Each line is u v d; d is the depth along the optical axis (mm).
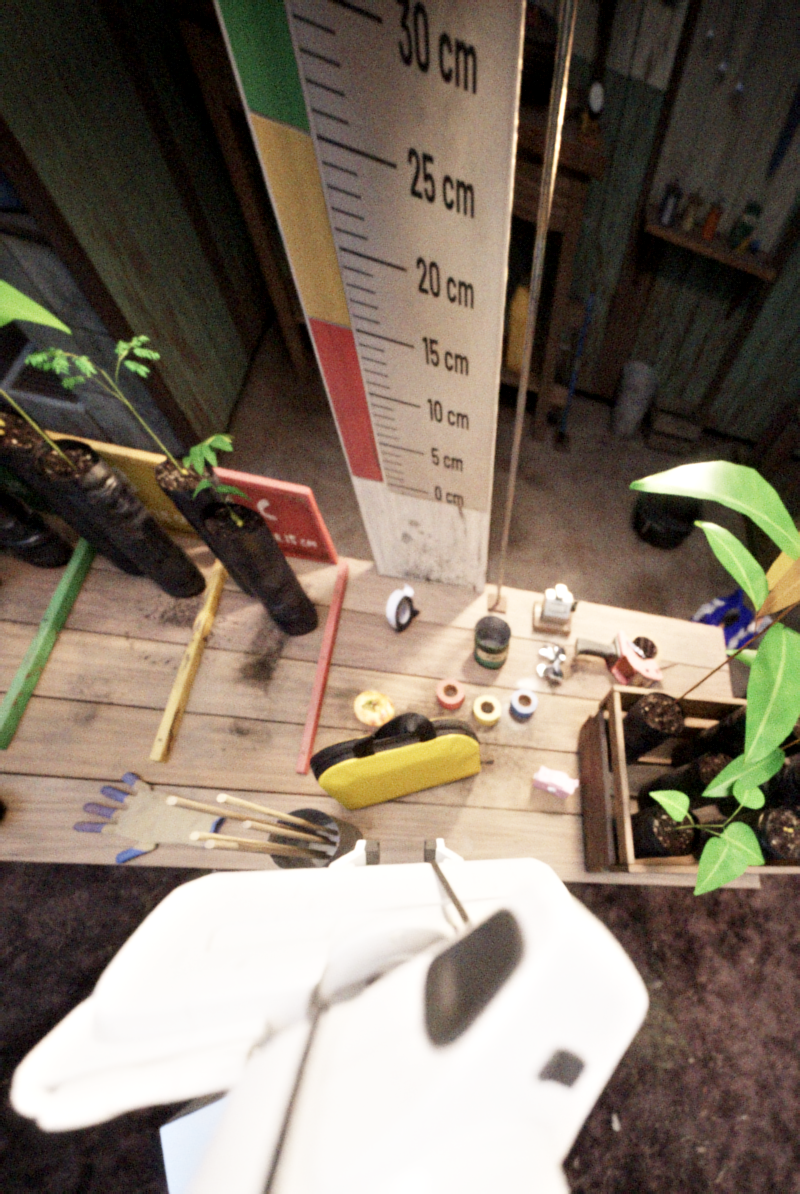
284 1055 67
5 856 455
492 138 269
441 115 262
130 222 1131
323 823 526
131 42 1096
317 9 231
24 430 426
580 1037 70
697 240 1552
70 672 526
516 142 1201
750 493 238
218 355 1517
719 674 776
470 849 572
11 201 976
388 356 386
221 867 498
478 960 67
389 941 115
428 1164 51
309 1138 52
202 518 435
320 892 140
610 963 72
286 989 100
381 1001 69
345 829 467
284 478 1637
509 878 176
